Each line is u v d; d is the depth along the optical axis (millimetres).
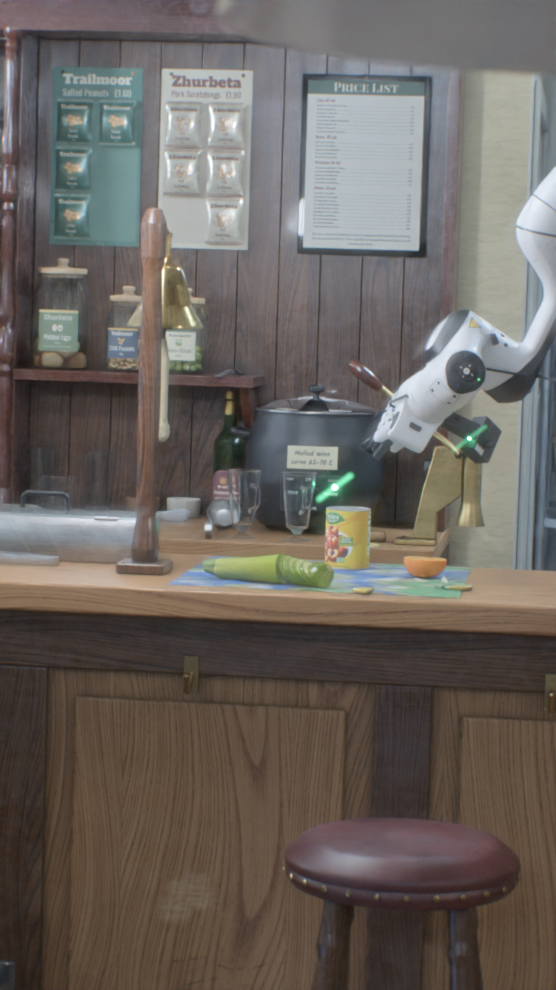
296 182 5917
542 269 4081
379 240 5887
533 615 3861
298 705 4017
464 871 3498
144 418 4122
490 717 3970
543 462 7321
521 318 5887
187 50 5927
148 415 4120
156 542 4143
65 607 3954
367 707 4003
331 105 5879
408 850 3541
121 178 5966
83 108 5946
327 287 5925
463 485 5445
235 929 4044
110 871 4063
